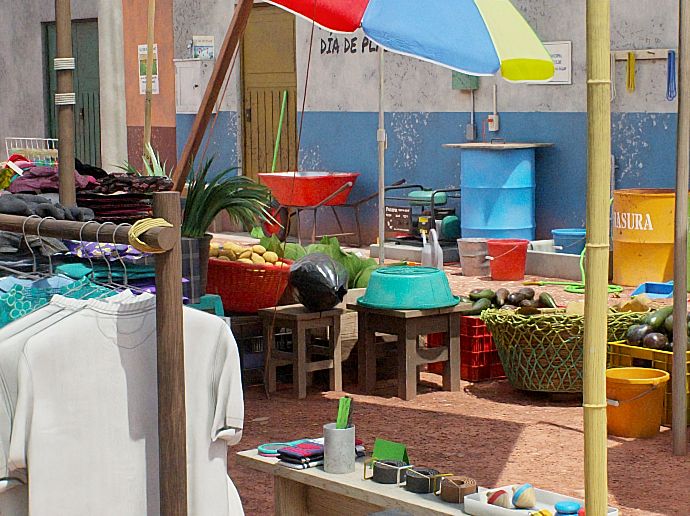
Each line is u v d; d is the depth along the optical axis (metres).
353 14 6.859
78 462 2.687
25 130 18.077
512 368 6.718
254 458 3.981
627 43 11.057
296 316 6.771
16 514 2.690
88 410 2.685
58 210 3.847
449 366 6.906
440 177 12.622
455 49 6.996
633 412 5.943
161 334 2.689
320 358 7.139
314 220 12.882
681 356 5.656
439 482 3.629
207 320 2.828
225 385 2.862
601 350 3.095
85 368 2.676
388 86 13.011
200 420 2.833
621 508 5.007
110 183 6.172
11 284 2.933
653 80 10.905
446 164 12.556
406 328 6.725
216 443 2.875
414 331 6.754
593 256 3.078
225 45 6.686
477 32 7.097
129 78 16.027
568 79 11.483
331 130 13.619
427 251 11.367
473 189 11.507
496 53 7.077
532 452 5.791
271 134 14.388
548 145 11.583
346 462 3.806
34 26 17.733
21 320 2.727
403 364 6.752
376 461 3.746
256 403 6.764
